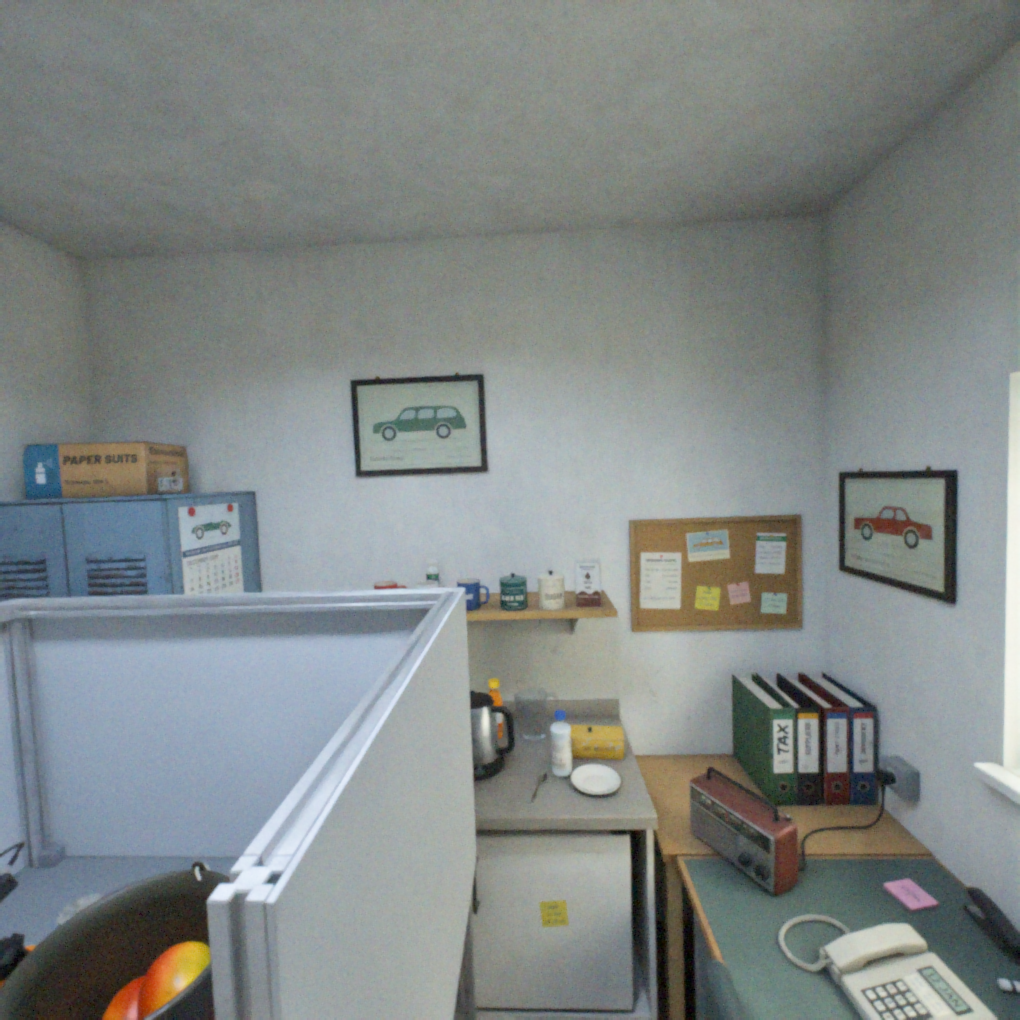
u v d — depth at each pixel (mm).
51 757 1324
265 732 1290
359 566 1918
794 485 1825
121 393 1925
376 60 1053
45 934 1102
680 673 1882
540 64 1078
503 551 1888
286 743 1288
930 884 1267
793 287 1787
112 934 892
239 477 1921
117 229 1687
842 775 1569
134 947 910
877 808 1555
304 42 1004
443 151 1351
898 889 1244
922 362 1351
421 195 1554
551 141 1327
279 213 1626
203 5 919
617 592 1877
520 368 1848
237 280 1880
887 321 1476
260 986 325
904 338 1412
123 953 900
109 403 1929
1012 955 1064
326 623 1265
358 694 1271
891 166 1439
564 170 1454
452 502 1887
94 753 1317
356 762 479
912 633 1421
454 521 1891
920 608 1388
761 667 1866
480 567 1896
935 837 1363
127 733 1309
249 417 1906
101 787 1321
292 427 1900
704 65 1097
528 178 1487
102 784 1321
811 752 1569
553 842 1384
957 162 1222
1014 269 1090
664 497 1849
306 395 1891
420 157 1372
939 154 1273
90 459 1555
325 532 1917
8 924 1131
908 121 1301
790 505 1829
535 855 1389
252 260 1873
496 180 1491
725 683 1876
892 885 1257
